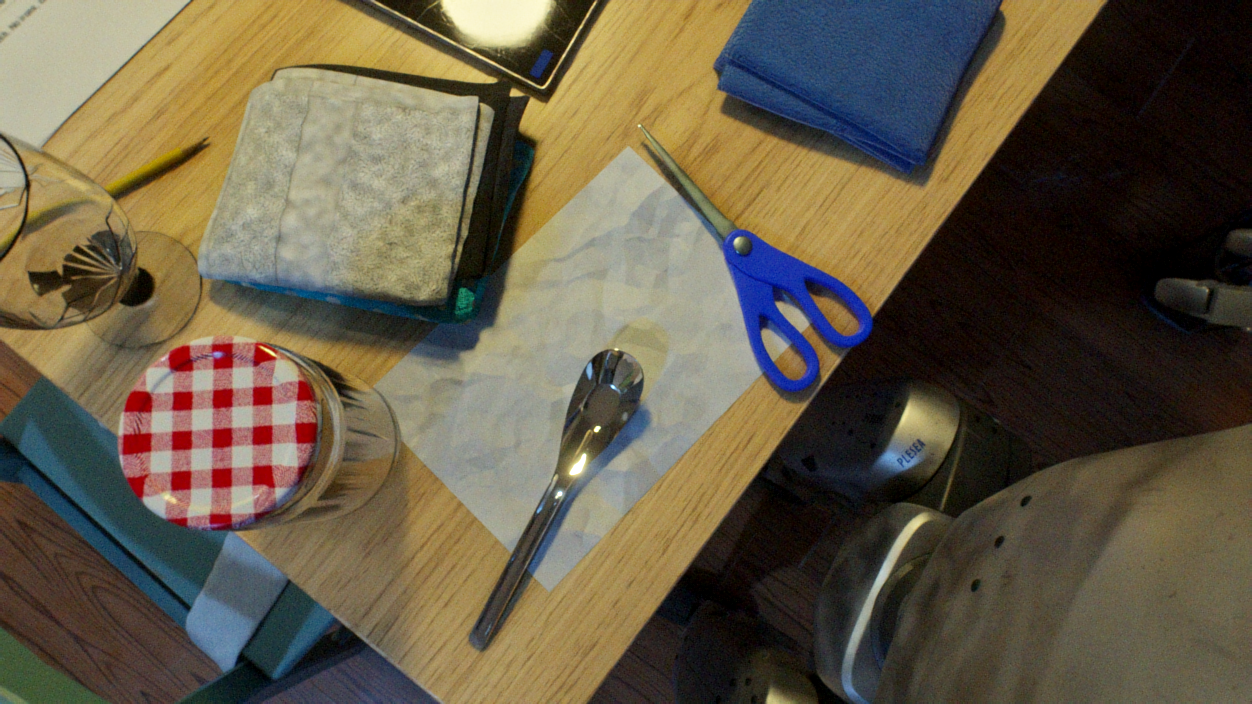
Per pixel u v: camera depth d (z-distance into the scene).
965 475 0.545
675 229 0.523
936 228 0.530
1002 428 0.578
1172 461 0.258
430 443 0.497
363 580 0.483
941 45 0.527
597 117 0.534
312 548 0.485
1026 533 0.317
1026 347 1.303
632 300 0.515
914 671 0.353
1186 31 1.401
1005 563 0.318
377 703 1.186
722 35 0.546
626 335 0.511
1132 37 1.396
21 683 0.617
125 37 0.530
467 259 0.485
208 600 0.765
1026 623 0.273
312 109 0.488
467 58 0.538
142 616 1.194
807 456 0.677
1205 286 0.595
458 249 0.483
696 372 0.509
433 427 0.498
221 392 0.350
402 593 0.482
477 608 0.482
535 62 0.529
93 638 1.187
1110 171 1.356
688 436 0.502
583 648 0.481
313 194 0.479
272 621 0.767
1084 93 1.377
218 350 0.351
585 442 0.495
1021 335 1.306
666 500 0.496
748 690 0.560
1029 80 0.548
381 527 0.488
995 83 0.547
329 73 0.498
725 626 0.672
